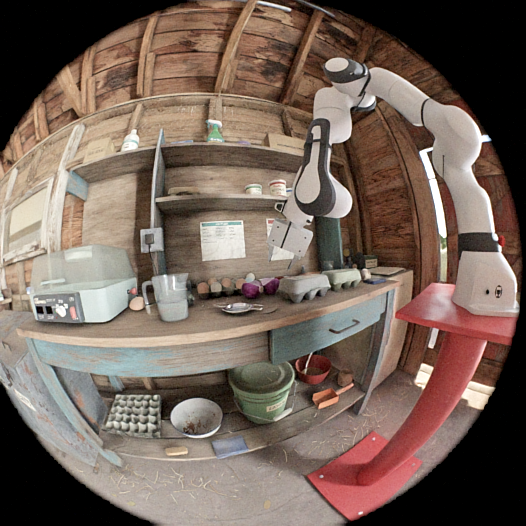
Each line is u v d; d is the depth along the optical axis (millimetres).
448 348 152
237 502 200
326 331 459
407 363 812
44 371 187
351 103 269
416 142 604
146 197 800
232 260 965
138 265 811
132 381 881
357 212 1286
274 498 217
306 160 323
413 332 833
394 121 631
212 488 277
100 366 288
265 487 293
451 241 570
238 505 180
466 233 125
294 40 433
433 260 678
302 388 820
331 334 467
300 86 917
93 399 491
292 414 642
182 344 359
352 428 553
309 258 1117
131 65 378
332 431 585
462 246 143
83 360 269
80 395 401
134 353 323
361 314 509
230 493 256
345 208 373
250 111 1046
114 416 446
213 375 1064
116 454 304
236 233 962
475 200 83
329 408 613
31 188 423
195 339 334
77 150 636
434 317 158
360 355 817
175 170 837
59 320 264
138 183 776
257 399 543
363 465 264
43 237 556
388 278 693
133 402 594
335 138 298
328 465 352
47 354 212
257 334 413
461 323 101
